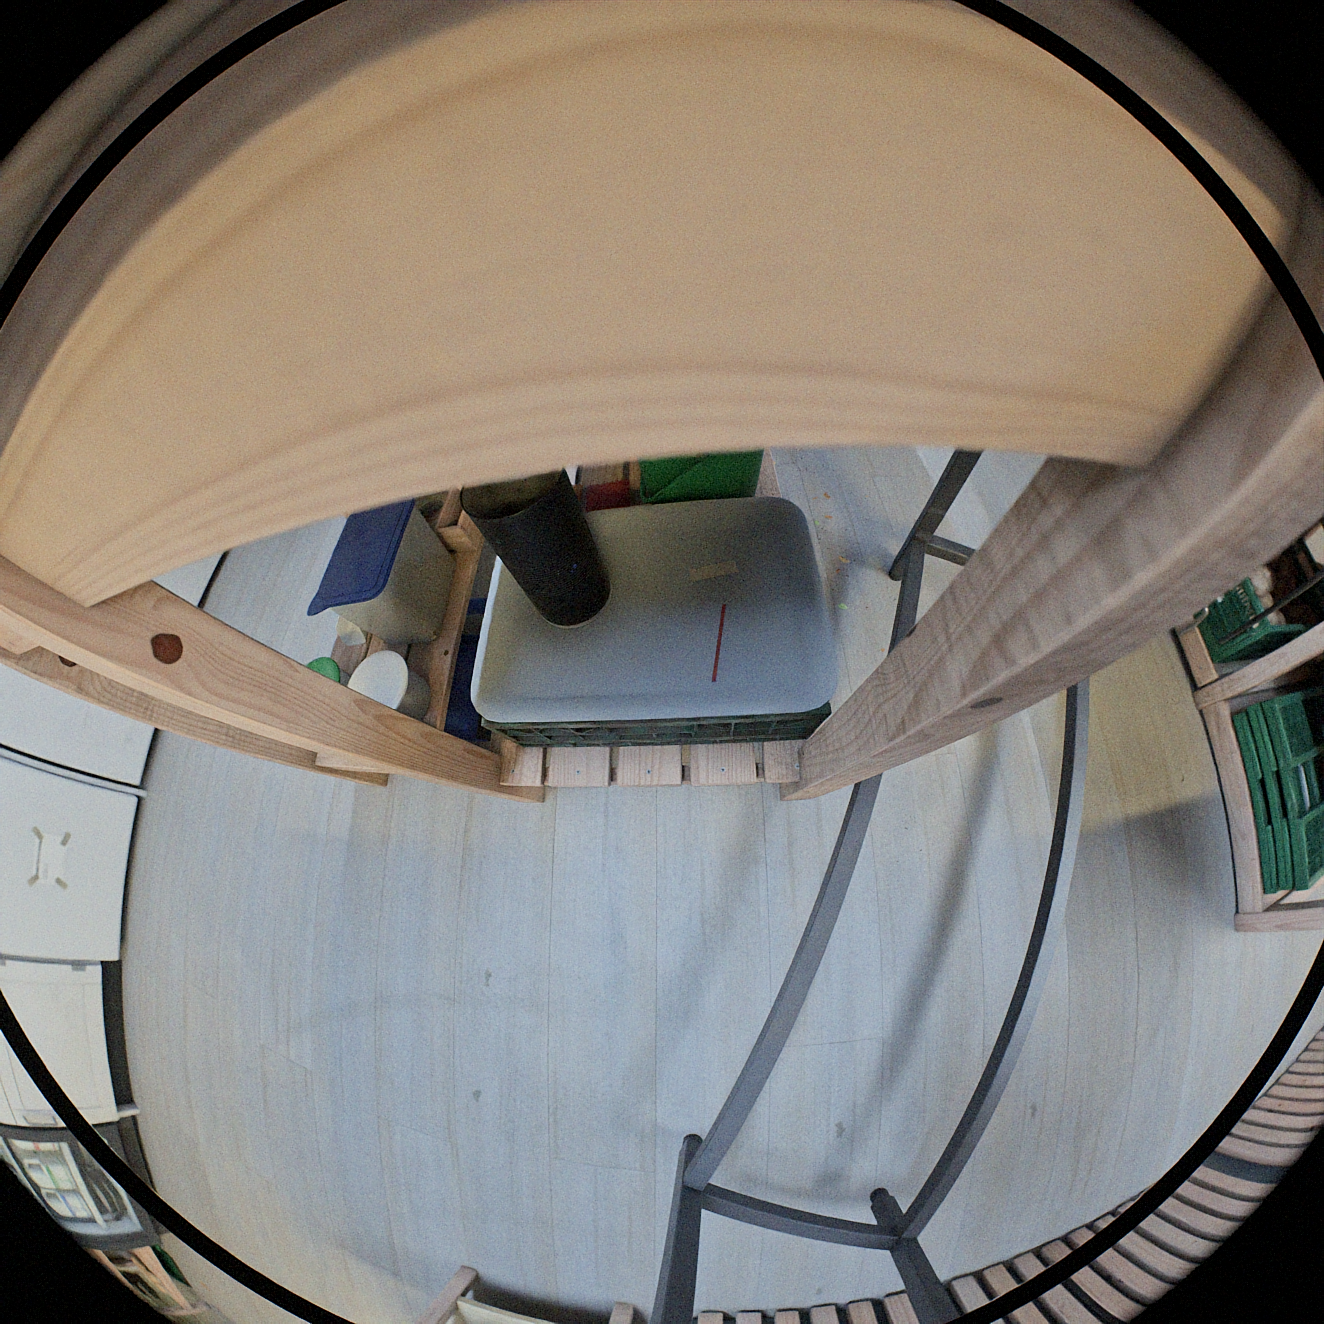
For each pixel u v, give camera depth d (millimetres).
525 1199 425
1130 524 75
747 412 70
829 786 477
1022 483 873
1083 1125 316
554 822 713
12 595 78
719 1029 539
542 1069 537
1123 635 101
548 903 656
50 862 498
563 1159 461
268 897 708
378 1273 303
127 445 57
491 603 519
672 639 483
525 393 67
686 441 77
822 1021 520
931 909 562
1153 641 652
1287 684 442
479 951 632
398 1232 373
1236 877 398
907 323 51
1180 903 437
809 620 457
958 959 519
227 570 1224
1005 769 627
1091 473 85
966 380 58
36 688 540
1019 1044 352
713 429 74
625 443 78
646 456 81
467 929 651
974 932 531
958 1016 480
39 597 93
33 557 78
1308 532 513
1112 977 430
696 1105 488
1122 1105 304
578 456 81
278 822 781
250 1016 591
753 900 617
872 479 931
